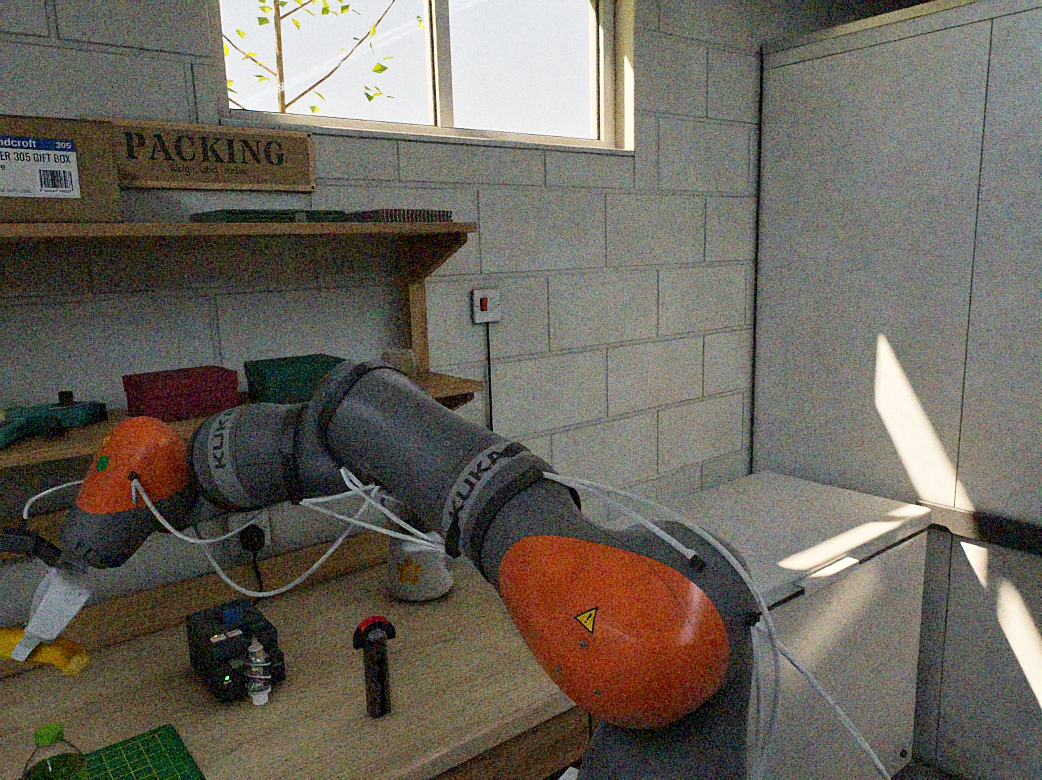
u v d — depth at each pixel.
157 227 1.270
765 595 1.807
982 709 2.336
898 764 2.386
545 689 1.344
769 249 2.683
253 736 1.237
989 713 2.322
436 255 1.731
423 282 1.843
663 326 2.488
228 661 1.345
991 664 2.297
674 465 2.609
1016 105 2.052
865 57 2.340
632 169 2.315
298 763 1.168
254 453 0.981
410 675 1.401
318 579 1.803
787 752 1.968
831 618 2.020
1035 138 2.028
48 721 1.295
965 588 2.325
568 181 2.169
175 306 1.576
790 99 2.547
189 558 1.657
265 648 1.379
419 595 1.670
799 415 2.681
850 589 2.063
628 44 2.271
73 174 1.195
